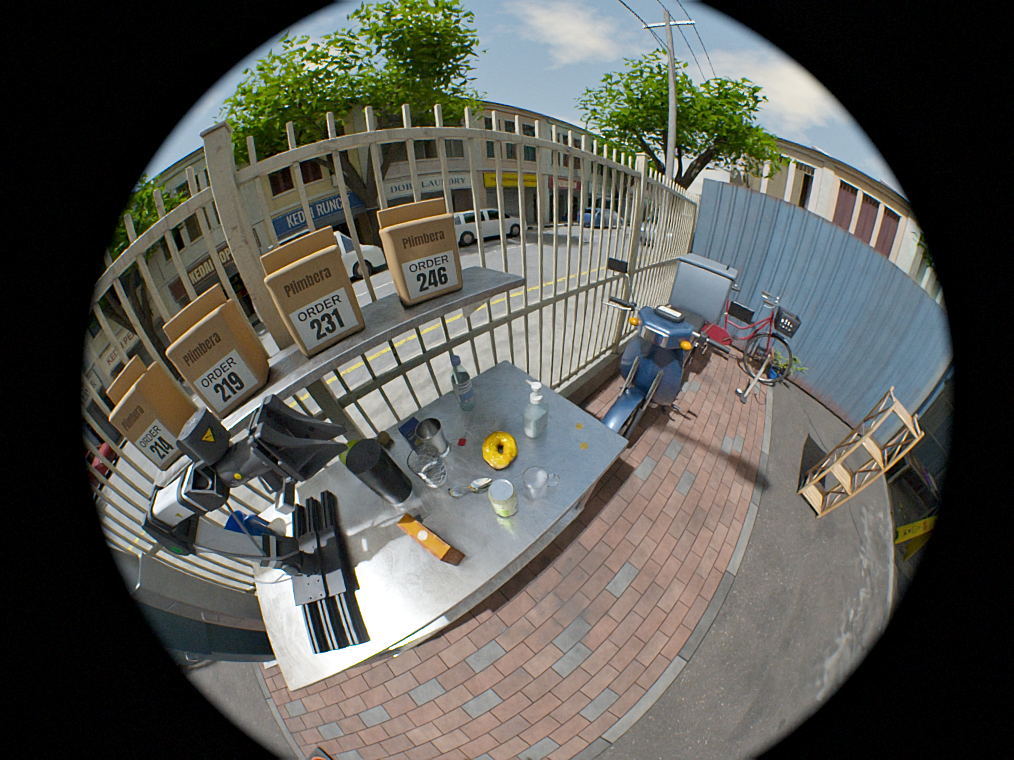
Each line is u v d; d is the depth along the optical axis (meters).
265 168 0.199
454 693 0.598
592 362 1.920
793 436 1.493
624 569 1.074
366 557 0.471
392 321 0.473
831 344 1.377
